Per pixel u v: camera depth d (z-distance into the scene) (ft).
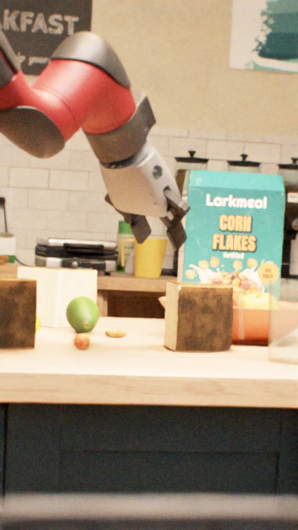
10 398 5.534
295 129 17.419
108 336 7.373
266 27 17.218
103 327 7.966
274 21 17.240
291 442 6.161
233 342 7.383
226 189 8.493
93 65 5.960
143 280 14.893
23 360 5.927
